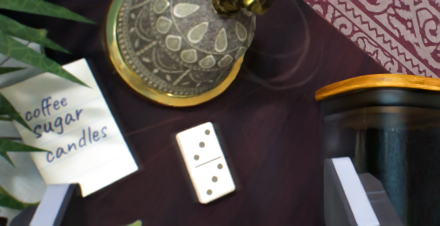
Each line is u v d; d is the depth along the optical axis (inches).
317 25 18.85
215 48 13.67
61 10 11.81
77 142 13.94
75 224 5.74
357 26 49.42
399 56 51.63
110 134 14.43
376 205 6.04
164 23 13.31
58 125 13.76
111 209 14.22
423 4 54.51
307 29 18.60
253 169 16.67
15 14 13.69
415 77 15.57
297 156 17.59
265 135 17.08
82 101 14.17
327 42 18.97
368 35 49.96
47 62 11.03
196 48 13.49
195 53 13.53
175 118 15.58
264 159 16.93
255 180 16.64
